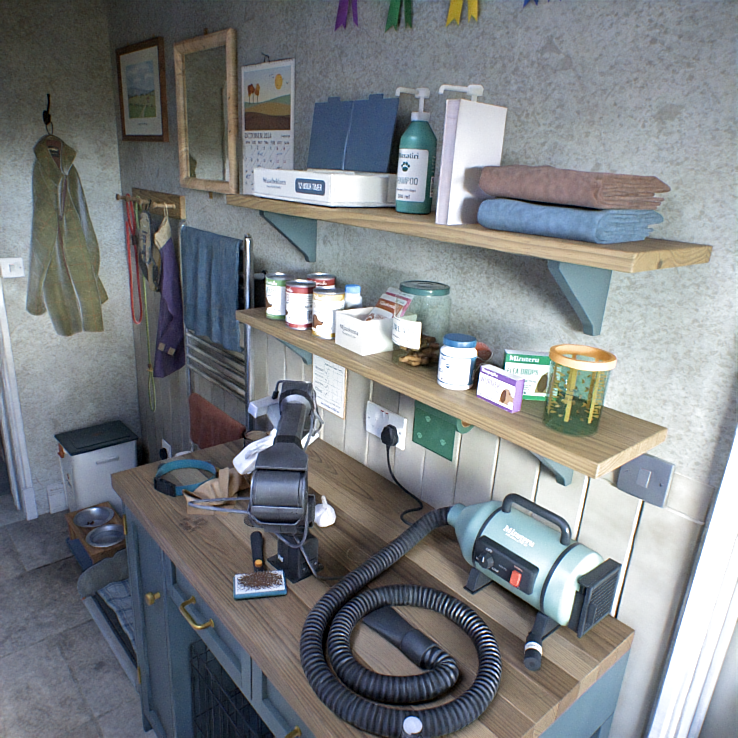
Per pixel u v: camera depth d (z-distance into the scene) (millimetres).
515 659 1016
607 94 969
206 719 1489
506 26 1085
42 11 2318
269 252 1836
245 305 1803
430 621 1091
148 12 2172
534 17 1041
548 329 1131
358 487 1533
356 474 1597
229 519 1364
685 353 948
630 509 1069
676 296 943
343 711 870
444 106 1225
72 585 2428
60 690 1953
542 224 841
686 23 865
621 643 1066
